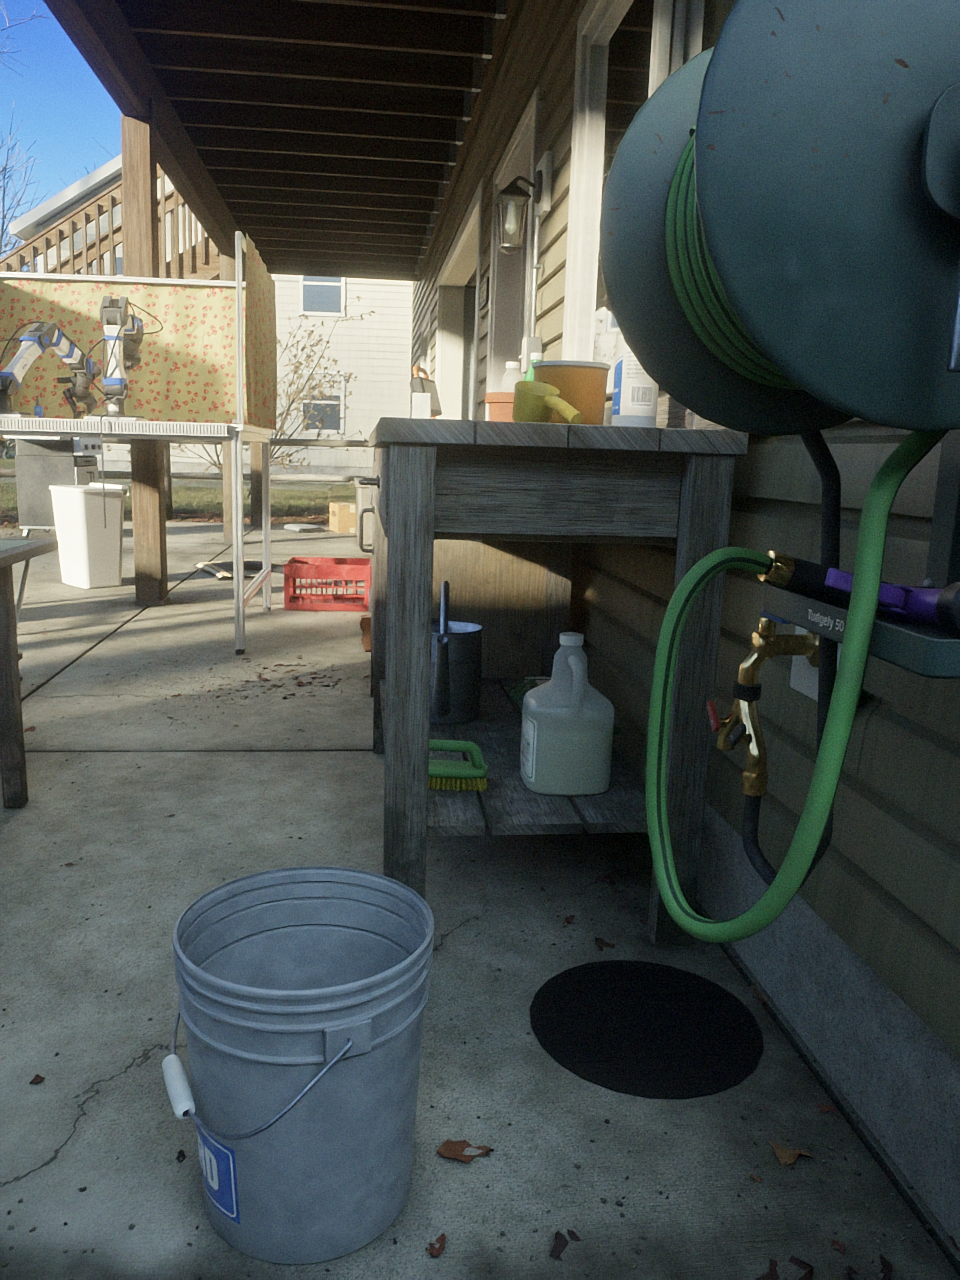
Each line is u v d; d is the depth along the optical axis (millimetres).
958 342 596
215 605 4812
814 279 620
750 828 1189
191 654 3661
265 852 1887
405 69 4463
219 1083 890
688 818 1525
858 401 640
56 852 1849
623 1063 1258
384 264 9205
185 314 4429
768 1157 1090
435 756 1869
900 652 704
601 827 1558
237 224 7486
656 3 2039
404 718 1434
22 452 7666
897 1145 1080
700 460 1406
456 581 2479
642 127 820
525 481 1426
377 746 2529
